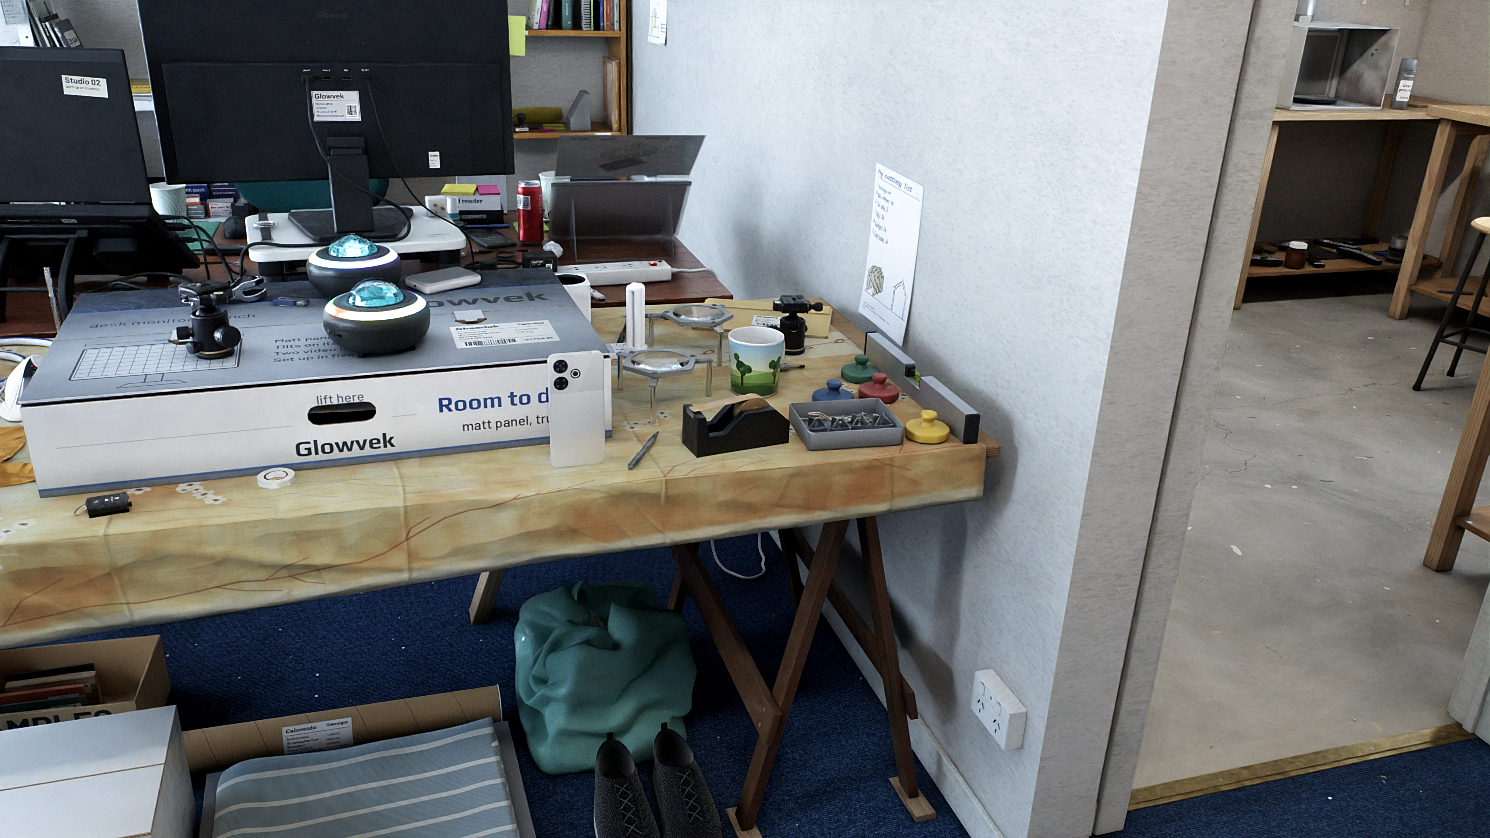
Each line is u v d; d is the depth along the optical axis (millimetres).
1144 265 1485
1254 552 3013
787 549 2506
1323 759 2241
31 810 1640
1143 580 1829
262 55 2146
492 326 1750
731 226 3144
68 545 1383
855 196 2297
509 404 1641
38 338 1968
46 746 1765
